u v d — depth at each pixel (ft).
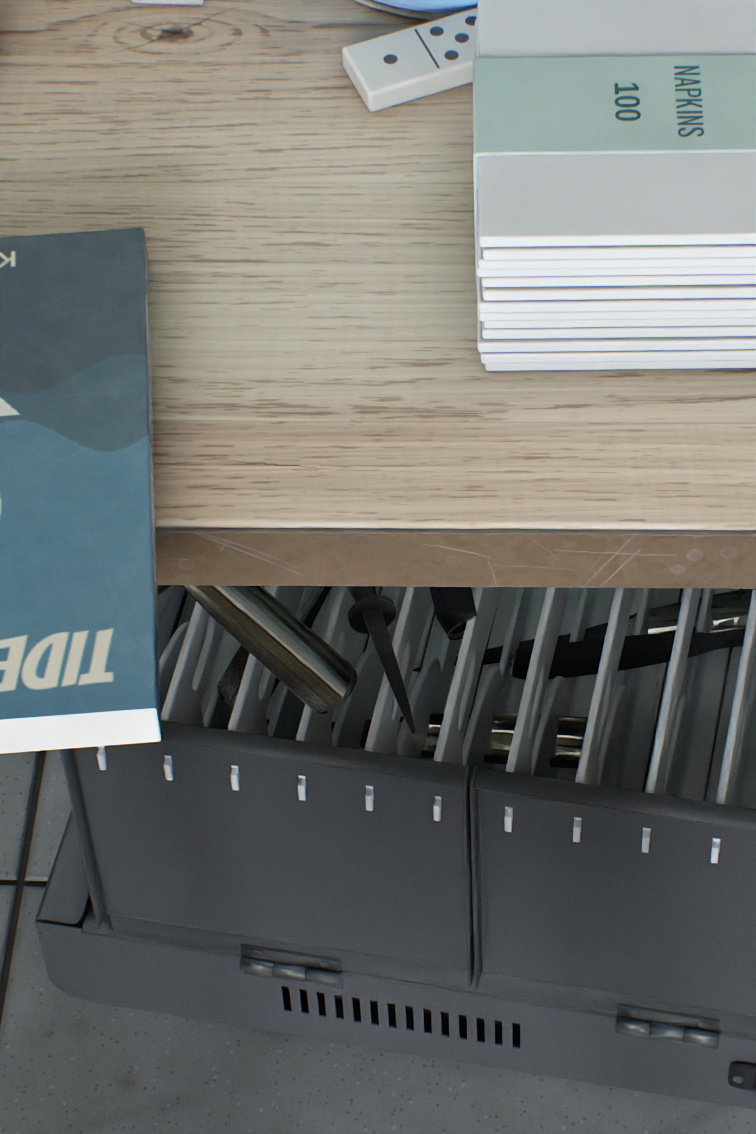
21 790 5.468
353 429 2.856
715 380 2.887
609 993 4.835
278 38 3.184
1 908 5.318
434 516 2.791
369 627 4.503
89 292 2.899
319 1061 5.127
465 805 4.409
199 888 4.799
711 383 2.885
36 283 2.907
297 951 4.916
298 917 4.812
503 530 2.783
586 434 2.849
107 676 2.624
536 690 4.623
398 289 2.964
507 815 4.462
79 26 3.199
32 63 3.166
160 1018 5.181
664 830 4.425
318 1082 5.103
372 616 4.514
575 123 2.837
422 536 2.785
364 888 4.706
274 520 2.791
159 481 2.820
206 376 2.898
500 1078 5.104
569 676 5.003
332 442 2.846
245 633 4.504
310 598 4.975
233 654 4.880
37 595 2.678
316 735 4.535
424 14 3.189
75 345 2.858
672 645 4.991
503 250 2.762
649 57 2.890
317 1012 5.060
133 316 2.880
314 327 2.935
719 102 2.851
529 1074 5.108
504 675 5.050
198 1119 5.064
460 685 4.502
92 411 2.808
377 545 2.797
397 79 3.104
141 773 4.568
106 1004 5.199
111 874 4.816
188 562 2.821
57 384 2.828
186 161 3.075
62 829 5.416
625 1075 5.032
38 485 2.755
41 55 3.173
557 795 4.357
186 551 2.808
